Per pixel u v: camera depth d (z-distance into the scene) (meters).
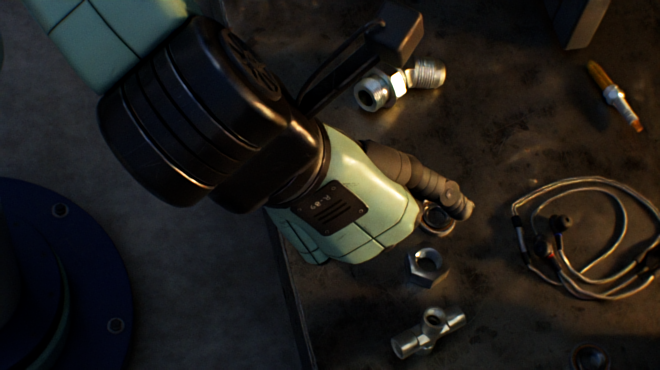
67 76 2.124
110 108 0.610
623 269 0.975
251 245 2.009
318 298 0.941
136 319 1.928
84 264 1.912
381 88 0.999
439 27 1.073
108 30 0.609
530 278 0.967
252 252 2.003
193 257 1.988
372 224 0.750
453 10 1.083
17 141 2.055
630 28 1.094
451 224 0.976
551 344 0.943
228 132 0.599
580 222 0.996
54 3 0.615
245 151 0.612
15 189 1.961
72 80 2.121
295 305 0.943
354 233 0.752
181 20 0.610
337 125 1.015
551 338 0.945
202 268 1.981
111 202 2.019
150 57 0.615
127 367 1.890
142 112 0.599
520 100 1.046
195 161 0.603
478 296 0.955
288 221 0.746
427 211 0.978
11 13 2.173
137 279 1.960
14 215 1.836
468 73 1.053
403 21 0.632
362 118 1.021
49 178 2.028
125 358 1.850
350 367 0.917
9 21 2.165
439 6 1.084
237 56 0.609
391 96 1.011
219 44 0.603
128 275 1.962
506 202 0.997
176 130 0.595
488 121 1.032
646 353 0.947
